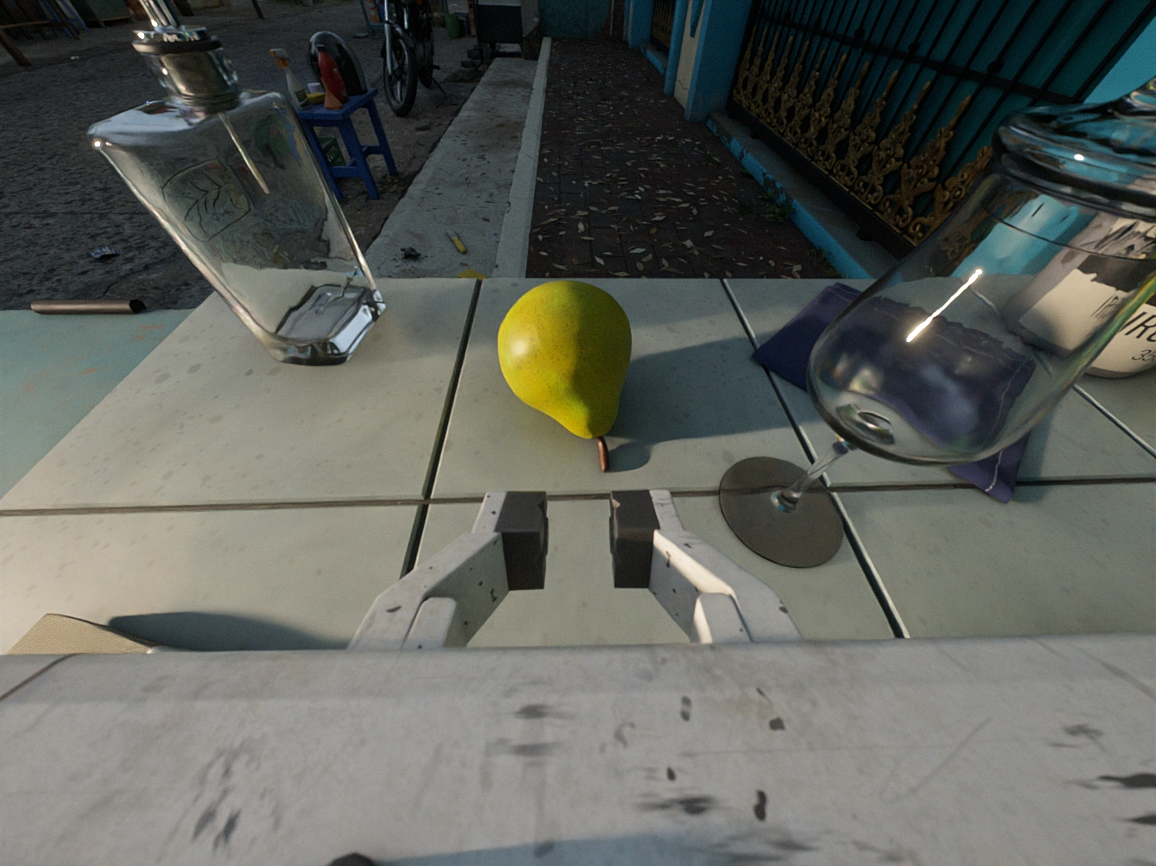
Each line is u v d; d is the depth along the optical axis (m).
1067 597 0.154
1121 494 0.186
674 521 0.079
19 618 0.138
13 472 0.191
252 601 0.144
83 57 4.764
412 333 0.249
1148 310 0.208
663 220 1.315
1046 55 0.720
